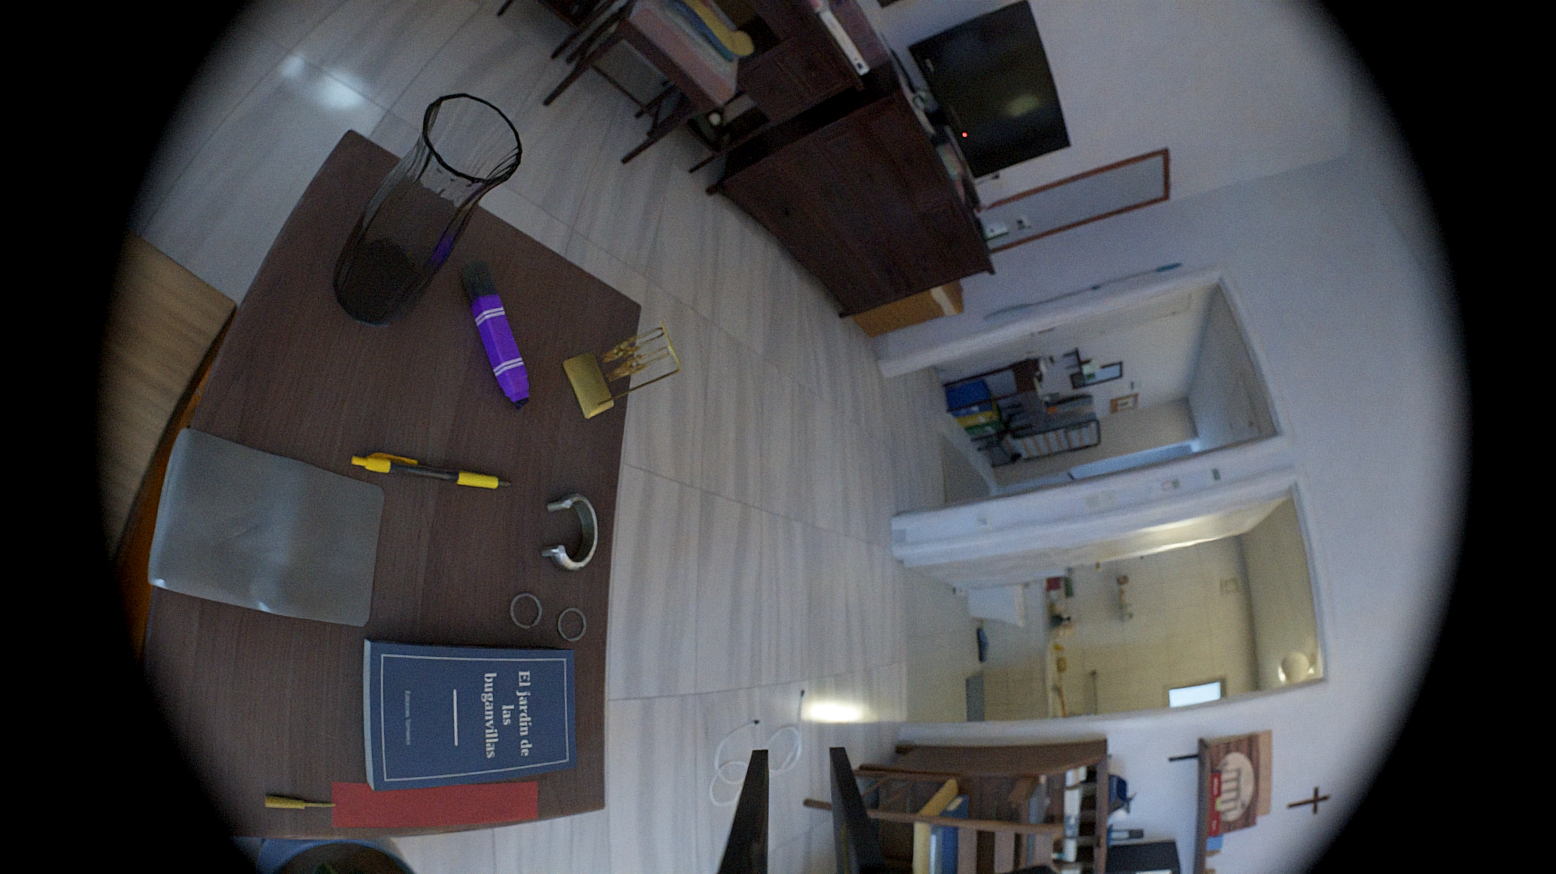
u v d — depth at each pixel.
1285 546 2.337
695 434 1.550
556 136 1.280
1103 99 1.750
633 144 1.574
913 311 2.778
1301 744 1.179
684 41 1.112
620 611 1.162
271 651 0.216
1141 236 2.296
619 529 1.226
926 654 2.745
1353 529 1.318
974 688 3.441
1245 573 3.217
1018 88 1.569
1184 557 3.605
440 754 0.278
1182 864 1.270
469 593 0.361
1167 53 1.451
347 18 0.713
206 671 0.173
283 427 0.259
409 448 0.345
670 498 1.400
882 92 1.488
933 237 2.106
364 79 0.772
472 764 0.295
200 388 0.333
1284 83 1.363
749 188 1.859
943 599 3.181
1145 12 1.312
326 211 0.299
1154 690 3.376
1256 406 2.599
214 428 0.214
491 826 0.302
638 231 1.518
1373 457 1.321
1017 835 1.420
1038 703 3.400
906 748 2.157
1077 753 1.608
